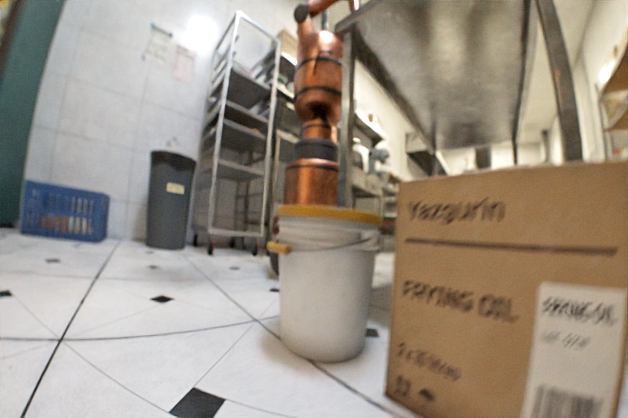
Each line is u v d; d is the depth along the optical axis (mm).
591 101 2072
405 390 282
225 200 2166
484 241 224
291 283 427
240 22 2229
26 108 830
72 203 1190
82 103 1212
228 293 746
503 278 203
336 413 273
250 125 1922
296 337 416
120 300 478
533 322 171
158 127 1678
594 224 132
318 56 1126
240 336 461
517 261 192
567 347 140
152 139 1645
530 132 4935
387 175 3694
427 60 847
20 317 238
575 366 131
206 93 1993
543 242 172
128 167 1506
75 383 192
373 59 909
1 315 211
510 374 181
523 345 176
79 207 1229
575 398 124
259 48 2429
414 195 307
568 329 142
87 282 513
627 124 1124
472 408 207
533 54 624
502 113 1042
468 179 246
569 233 152
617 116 1108
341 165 760
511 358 184
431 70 897
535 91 3493
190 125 1891
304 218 411
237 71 1634
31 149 952
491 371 198
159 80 1659
